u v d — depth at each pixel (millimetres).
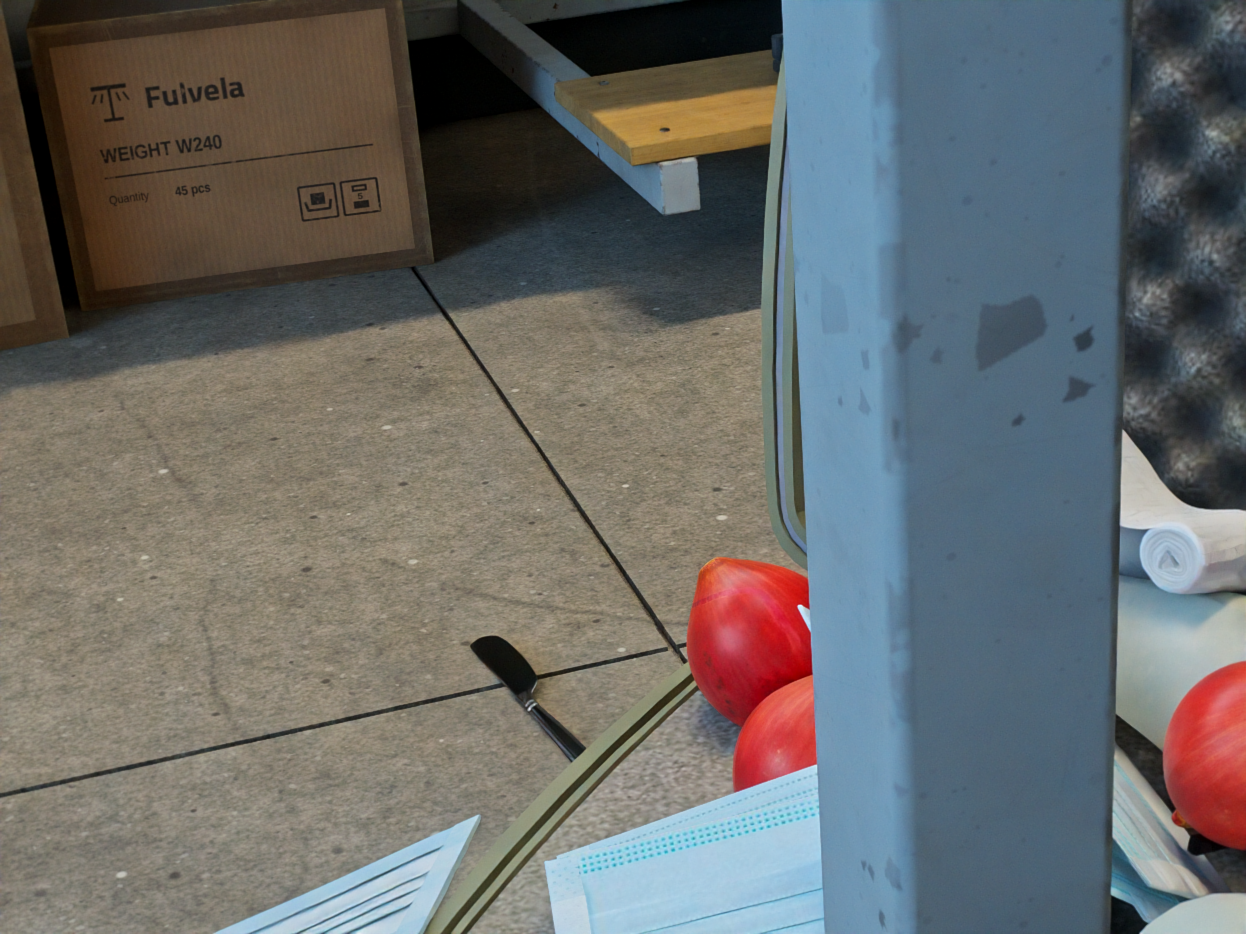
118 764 1106
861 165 301
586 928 778
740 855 793
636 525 1316
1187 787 776
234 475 1435
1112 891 739
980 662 333
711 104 1618
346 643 1207
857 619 341
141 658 1210
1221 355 919
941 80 292
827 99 309
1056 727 342
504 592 1248
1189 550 842
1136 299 929
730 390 1502
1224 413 923
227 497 1403
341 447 1464
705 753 917
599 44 2243
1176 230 924
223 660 1200
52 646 1232
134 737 1130
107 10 1710
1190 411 940
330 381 1579
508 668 1155
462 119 2232
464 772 1073
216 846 1030
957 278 304
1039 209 304
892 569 322
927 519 319
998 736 339
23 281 1681
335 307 1728
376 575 1282
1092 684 341
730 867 789
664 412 1476
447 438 1464
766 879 780
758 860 789
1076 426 321
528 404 1508
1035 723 341
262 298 1763
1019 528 325
